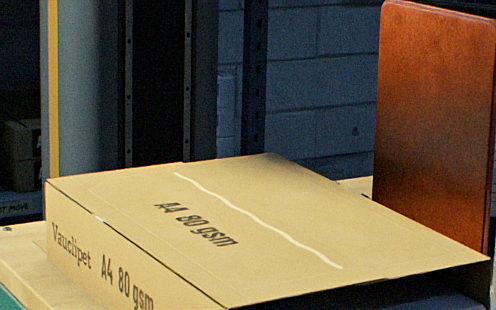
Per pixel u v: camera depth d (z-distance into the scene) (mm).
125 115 1627
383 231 948
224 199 992
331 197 1018
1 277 1031
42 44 1622
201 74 1701
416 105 1055
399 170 1081
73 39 1574
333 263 873
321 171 3324
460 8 1059
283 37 3159
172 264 854
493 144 1006
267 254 882
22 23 2782
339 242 919
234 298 804
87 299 960
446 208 1050
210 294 808
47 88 1628
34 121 2428
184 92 1684
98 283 952
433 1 1062
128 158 1645
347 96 3309
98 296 955
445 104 1033
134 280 898
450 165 1040
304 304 893
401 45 1056
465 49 1008
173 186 1017
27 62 2808
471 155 1022
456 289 942
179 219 939
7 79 2792
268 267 859
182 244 891
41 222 1118
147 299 884
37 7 2789
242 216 956
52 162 1646
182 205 973
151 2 1618
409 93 1058
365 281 846
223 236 912
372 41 3310
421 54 1042
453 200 1044
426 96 1046
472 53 1004
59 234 1006
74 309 941
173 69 1666
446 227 1054
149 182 1023
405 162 1074
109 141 1623
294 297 904
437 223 1060
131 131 1639
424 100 1048
